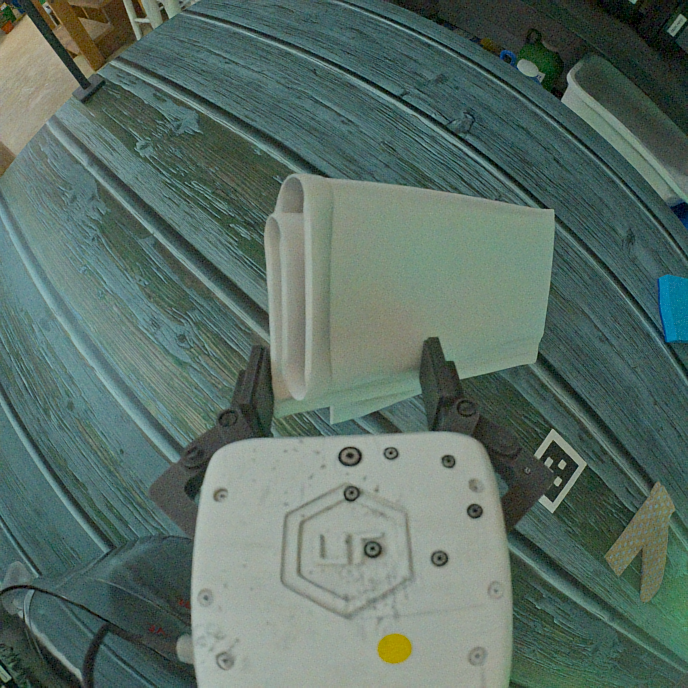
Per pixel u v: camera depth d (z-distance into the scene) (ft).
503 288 0.742
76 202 1.395
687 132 1.703
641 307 1.321
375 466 0.370
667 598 1.108
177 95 1.472
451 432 0.410
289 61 1.493
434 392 0.521
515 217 0.687
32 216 1.394
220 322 1.312
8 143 4.368
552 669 1.088
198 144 1.421
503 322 0.746
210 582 0.284
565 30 3.062
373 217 0.493
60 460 1.236
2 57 5.068
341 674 0.216
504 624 0.240
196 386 1.281
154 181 1.398
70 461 1.237
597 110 2.433
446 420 0.465
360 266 0.515
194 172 1.400
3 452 1.233
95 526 1.200
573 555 1.181
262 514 0.335
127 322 1.314
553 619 1.137
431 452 0.379
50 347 1.301
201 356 1.295
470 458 0.371
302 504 0.341
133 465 1.240
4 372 1.285
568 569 1.172
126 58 1.545
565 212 1.377
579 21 1.686
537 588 1.165
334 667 0.221
